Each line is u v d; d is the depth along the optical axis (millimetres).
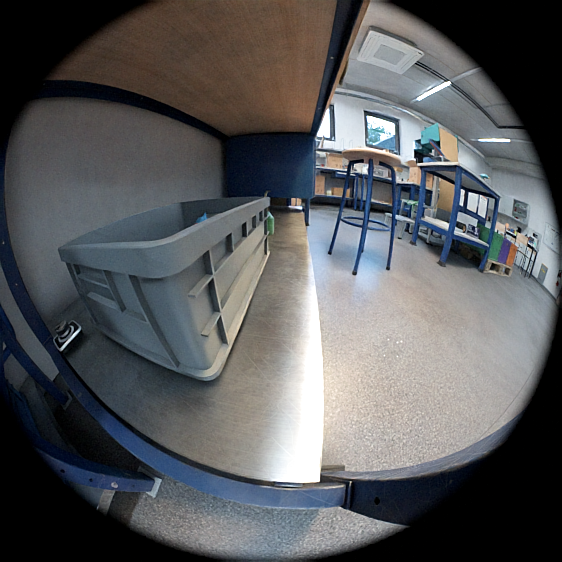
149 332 147
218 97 454
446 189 1083
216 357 178
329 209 3096
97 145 252
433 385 235
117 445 121
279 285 359
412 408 209
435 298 564
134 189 480
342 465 144
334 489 54
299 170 1070
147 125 418
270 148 1024
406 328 447
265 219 386
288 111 633
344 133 3150
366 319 515
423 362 312
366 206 669
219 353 184
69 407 122
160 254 90
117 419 99
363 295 640
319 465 78
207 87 361
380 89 1909
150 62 129
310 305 298
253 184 1171
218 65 240
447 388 203
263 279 382
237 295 249
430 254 1102
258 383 170
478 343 260
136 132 384
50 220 176
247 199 434
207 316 157
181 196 790
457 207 660
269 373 182
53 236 196
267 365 193
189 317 128
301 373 180
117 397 116
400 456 116
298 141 968
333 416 254
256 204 286
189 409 132
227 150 1068
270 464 84
